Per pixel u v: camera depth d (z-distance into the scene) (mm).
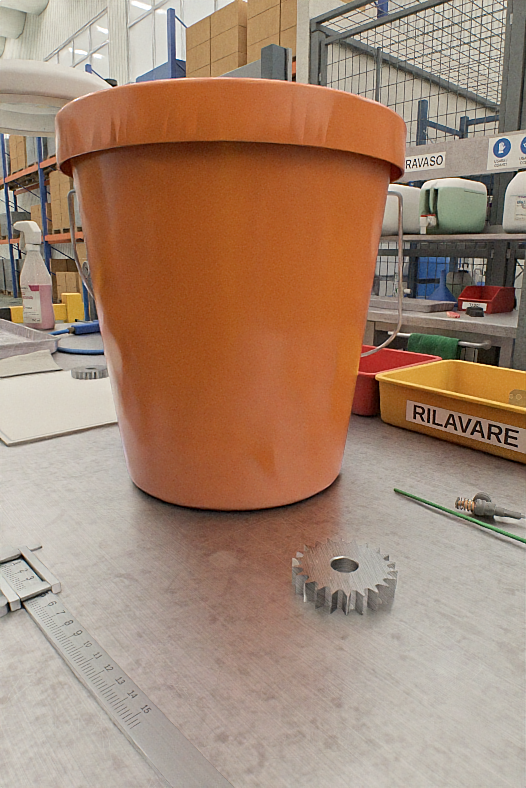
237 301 323
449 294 2332
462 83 3833
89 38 11145
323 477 404
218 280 318
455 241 2367
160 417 362
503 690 221
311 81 2971
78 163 340
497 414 480
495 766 185
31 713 207
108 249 340
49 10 12485
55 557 320
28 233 1282
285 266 322
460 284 2528
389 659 240
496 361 2447
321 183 313
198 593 289
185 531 355
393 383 560
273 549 334
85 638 247
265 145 293
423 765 187
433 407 532
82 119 306
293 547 337
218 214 304
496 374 635
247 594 288
